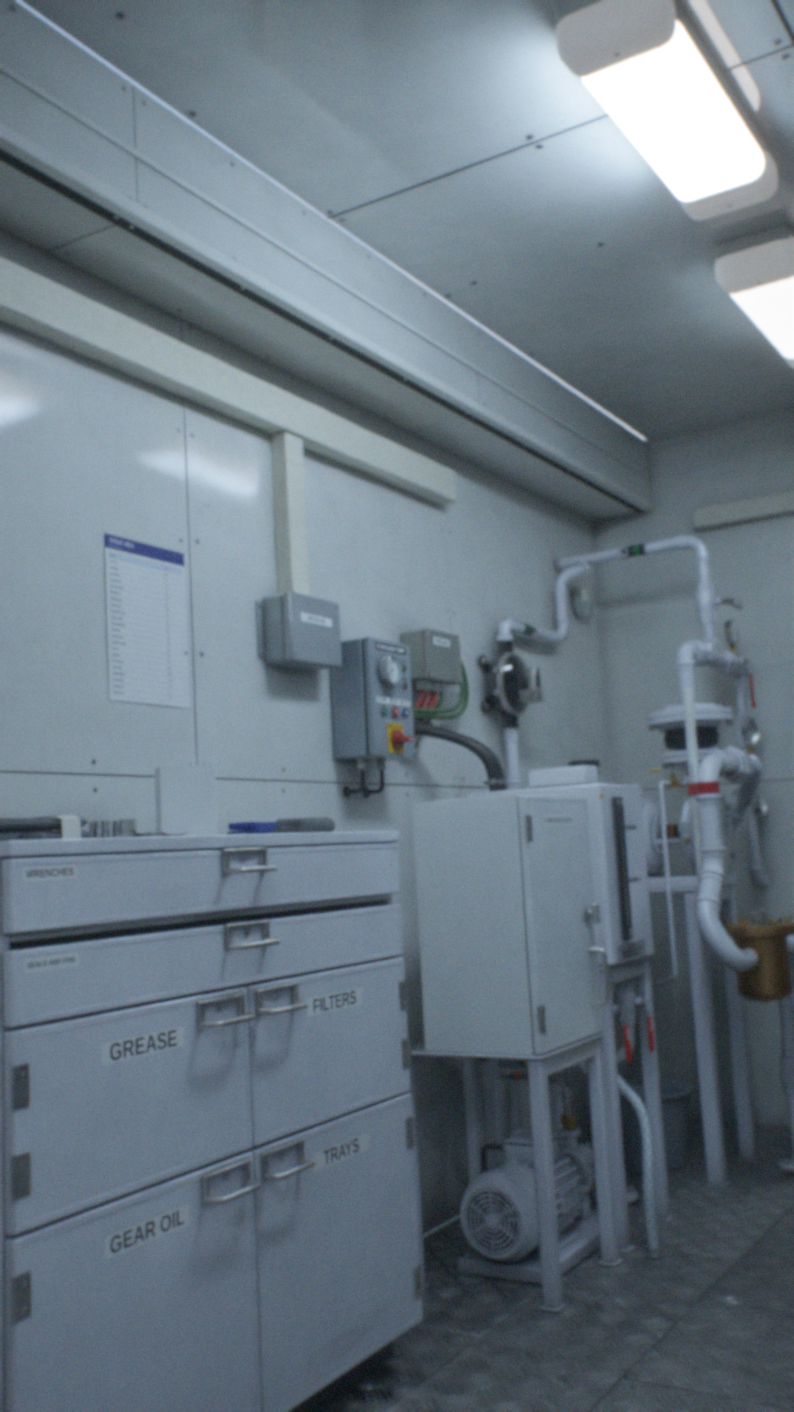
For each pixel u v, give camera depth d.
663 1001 4.134
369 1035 2.231
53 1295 1.584
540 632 3.773
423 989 2.665
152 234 2.228
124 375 2.419
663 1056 4.122
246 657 2.645
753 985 3.253
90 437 2.322
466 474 3.599
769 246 2.838
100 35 2.075
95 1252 1.648
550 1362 2.233
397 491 3.254
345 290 2.725
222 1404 1.821
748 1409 2.020
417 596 3.285
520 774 3.691
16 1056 1.571
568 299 3.150
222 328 2.637
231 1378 1.842
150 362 2.408
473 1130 2.900
